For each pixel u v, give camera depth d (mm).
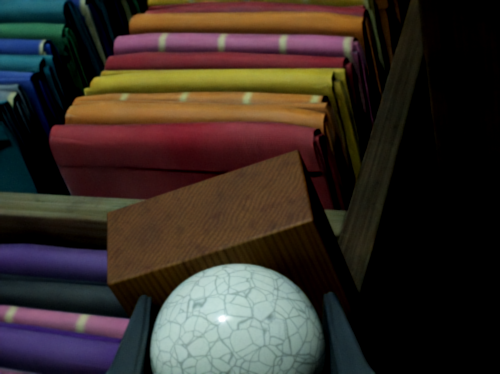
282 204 242
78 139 694
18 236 622
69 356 541
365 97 746
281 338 221
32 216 605
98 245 605
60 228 604
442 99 483
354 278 509
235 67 727
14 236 623
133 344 230
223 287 225
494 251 543
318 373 231
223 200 250
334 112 698
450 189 521
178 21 773
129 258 247
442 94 481
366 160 573
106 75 756
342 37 722
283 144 641
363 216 540
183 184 691
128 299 248
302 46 726
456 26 452
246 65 724
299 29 741
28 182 776
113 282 244
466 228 537
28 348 549
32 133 784
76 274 596
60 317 570
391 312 575
